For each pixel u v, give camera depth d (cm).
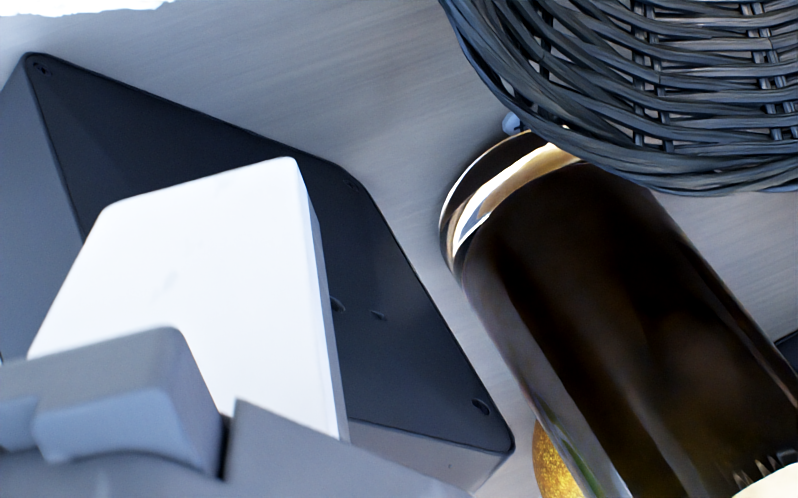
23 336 30.5
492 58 32.1
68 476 7.6
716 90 39.2
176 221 14.1
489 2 32.6
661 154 36.7
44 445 7.7
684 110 38.2
